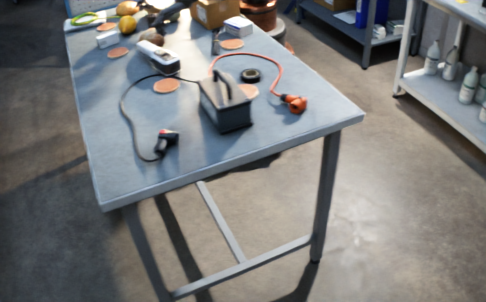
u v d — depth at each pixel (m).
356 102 2.492
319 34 3.266
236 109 1.033
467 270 1.526
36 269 1.649
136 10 1.778
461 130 2.039
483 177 1.930
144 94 1.239
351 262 1.622
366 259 1.626
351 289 1.525
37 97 2.771
